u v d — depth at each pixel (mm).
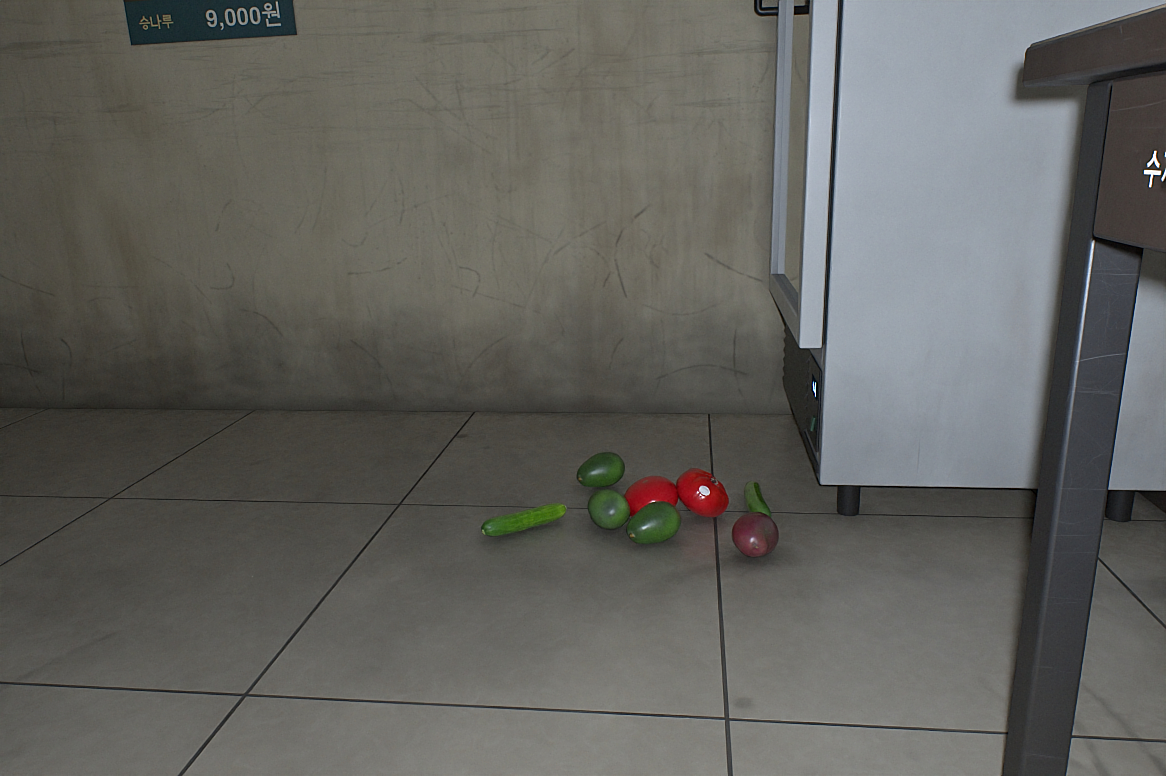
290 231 2157
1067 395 672
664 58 1943
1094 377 663
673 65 1945
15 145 2179
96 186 2184
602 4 1928
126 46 2078
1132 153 515
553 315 2137
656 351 2131
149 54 2076
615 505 1482
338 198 2119
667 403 2165
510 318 2152
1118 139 532
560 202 2059
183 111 2105
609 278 2095
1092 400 667
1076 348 659
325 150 2090
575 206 2057
